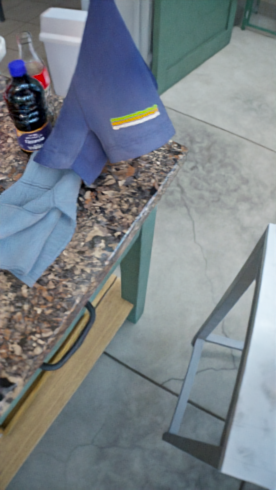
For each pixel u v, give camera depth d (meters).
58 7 2.923
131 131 0.442
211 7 1.954
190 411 1.036
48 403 0.886
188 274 1.357
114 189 0.525
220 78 2.151
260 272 0.513
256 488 0.872
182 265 1.383
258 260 0.596
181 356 1.159
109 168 0.551
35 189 0.519
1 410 0.350
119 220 0.491
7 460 0.783
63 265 0.452
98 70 0.408
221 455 0.357
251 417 0.373
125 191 0.522
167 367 1.138
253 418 0.372
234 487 0.878
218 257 1.396
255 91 2.064
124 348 1.188
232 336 1.191
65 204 0.486
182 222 1.507
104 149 0.485
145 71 0.419
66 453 0.962
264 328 0.445
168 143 0.580
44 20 1.693
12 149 0.586
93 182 0.535
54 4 2.975
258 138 1.808
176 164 0.552
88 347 0.990
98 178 0.539
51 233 0.478
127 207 0.504
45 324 0.403
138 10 1.621
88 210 0.504
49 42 1.777
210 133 1.839
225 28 2.263
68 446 0.977
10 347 0.385
